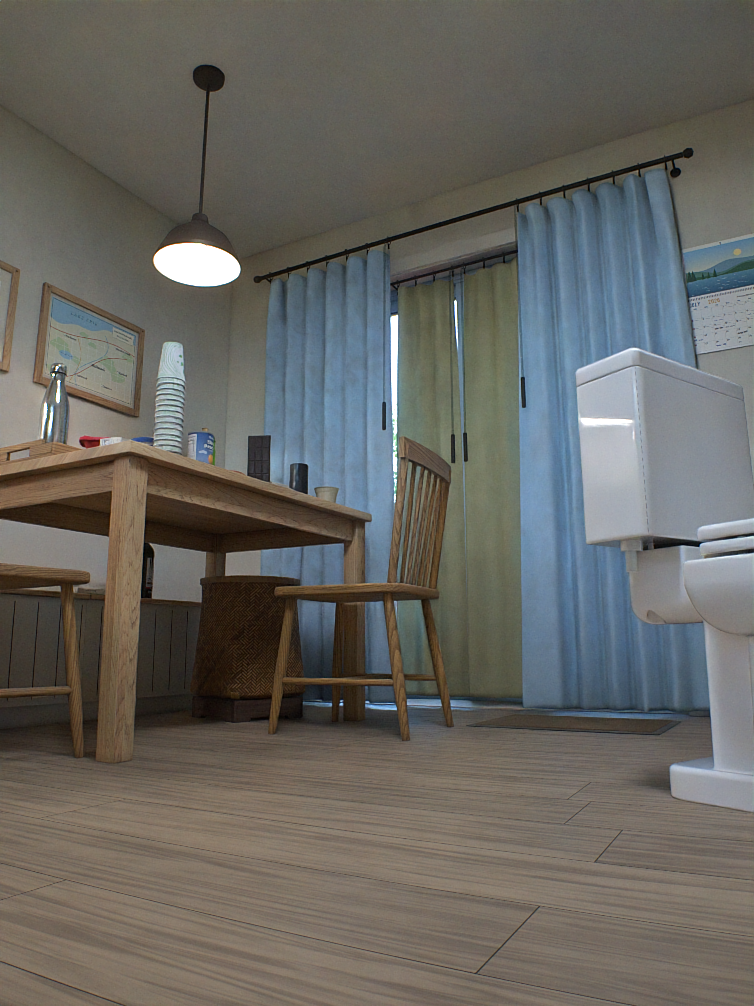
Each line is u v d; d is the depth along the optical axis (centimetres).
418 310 355.5
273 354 379.2
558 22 255.6
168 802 124.6
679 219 298.2
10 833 102.4
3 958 60.7
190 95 290.3
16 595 237.8
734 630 115.2
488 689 306.3
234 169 337.5
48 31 256.9
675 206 299.9
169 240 251.7
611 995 54.3
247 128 310.1
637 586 136.0
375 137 316.6
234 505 215.4
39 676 242.1
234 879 83.2
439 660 242.4
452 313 349.7
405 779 146.3
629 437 130.8
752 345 276.4
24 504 200.5
